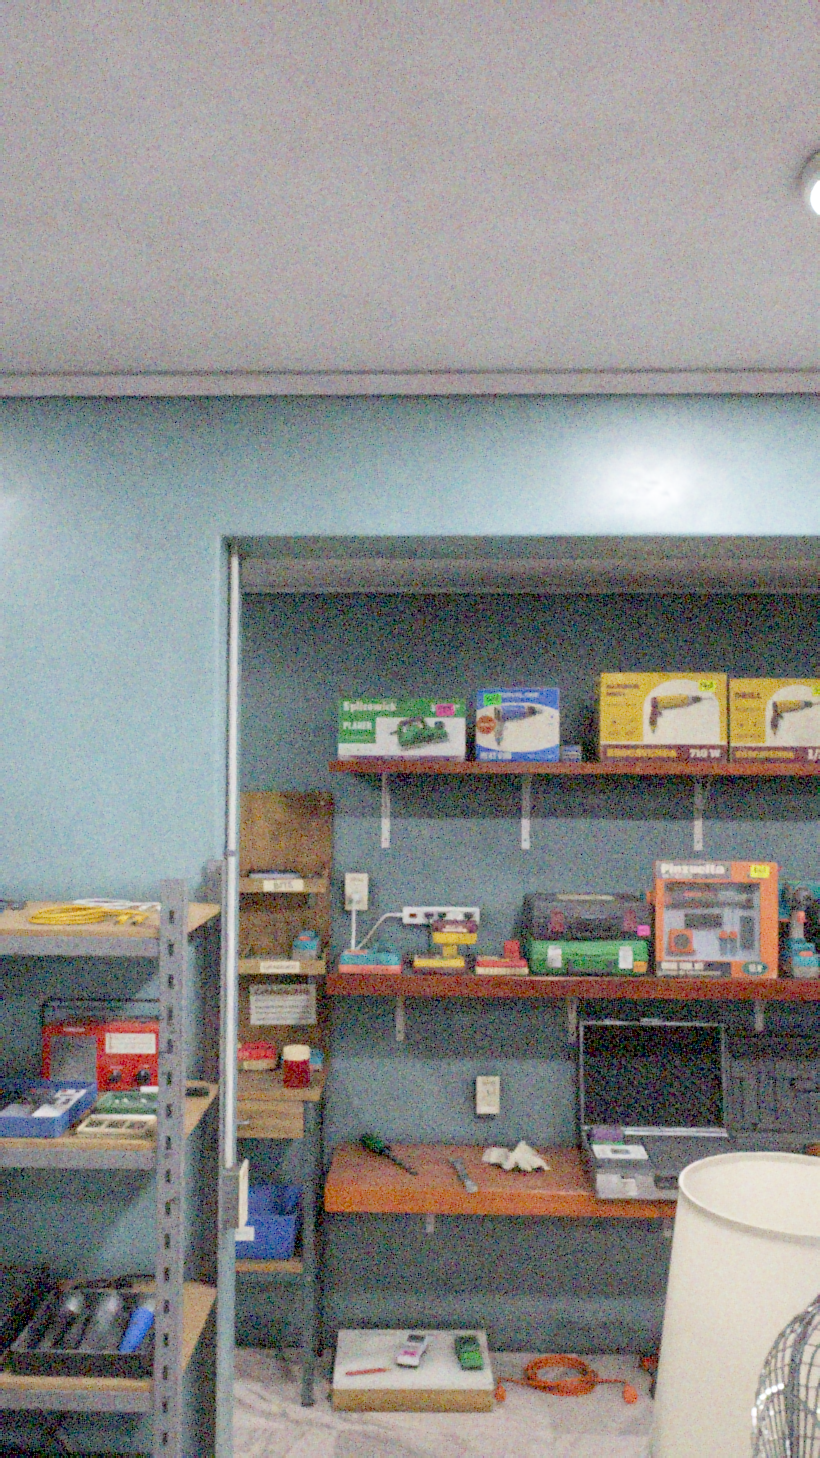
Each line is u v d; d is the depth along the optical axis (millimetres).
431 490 2190
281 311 1883
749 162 1409
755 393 2174
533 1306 3653
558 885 3694
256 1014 3696
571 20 1143
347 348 2049
